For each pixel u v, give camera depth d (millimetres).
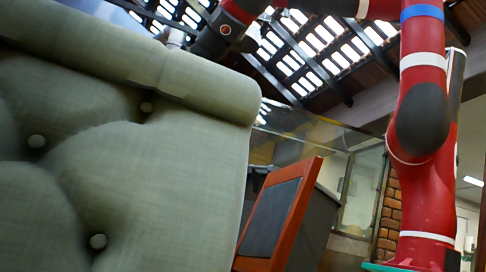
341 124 4207
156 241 643
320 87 5854
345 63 5300
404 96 1009
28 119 647
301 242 2975
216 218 704
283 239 1214
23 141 649
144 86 782
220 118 842
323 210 3163
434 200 1102
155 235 646
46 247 575
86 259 619
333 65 5437
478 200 9579
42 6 716
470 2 3788
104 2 6838
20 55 698
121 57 751
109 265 615
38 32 698
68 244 599
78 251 611
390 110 4759
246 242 1475
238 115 842
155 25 6977
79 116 682
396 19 1276
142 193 661
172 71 789
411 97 994
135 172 671
